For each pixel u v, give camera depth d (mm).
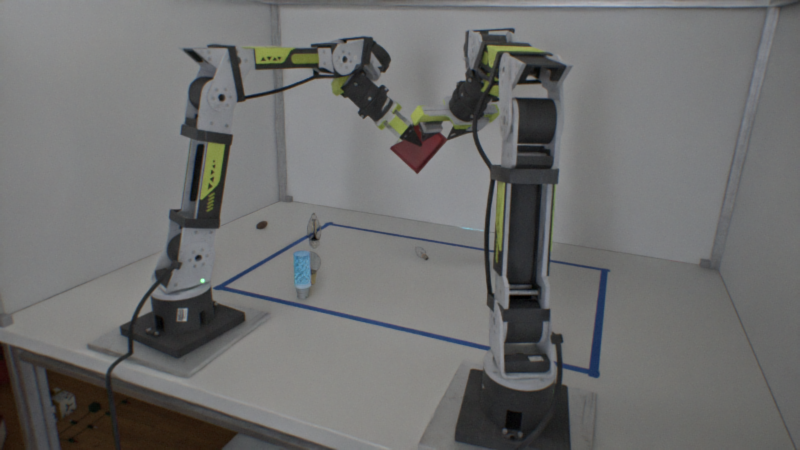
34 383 973
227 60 818
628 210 1317
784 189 887
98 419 2000
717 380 835
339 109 1534
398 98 1458
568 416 701
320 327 943
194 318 869
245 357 847
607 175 1313
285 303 1025
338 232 1420
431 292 1093
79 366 874
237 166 1467
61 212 1014
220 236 1360
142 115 1153
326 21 1474
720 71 1169
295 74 1555
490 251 1325
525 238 702
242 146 1475
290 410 729
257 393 762
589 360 874
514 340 679
